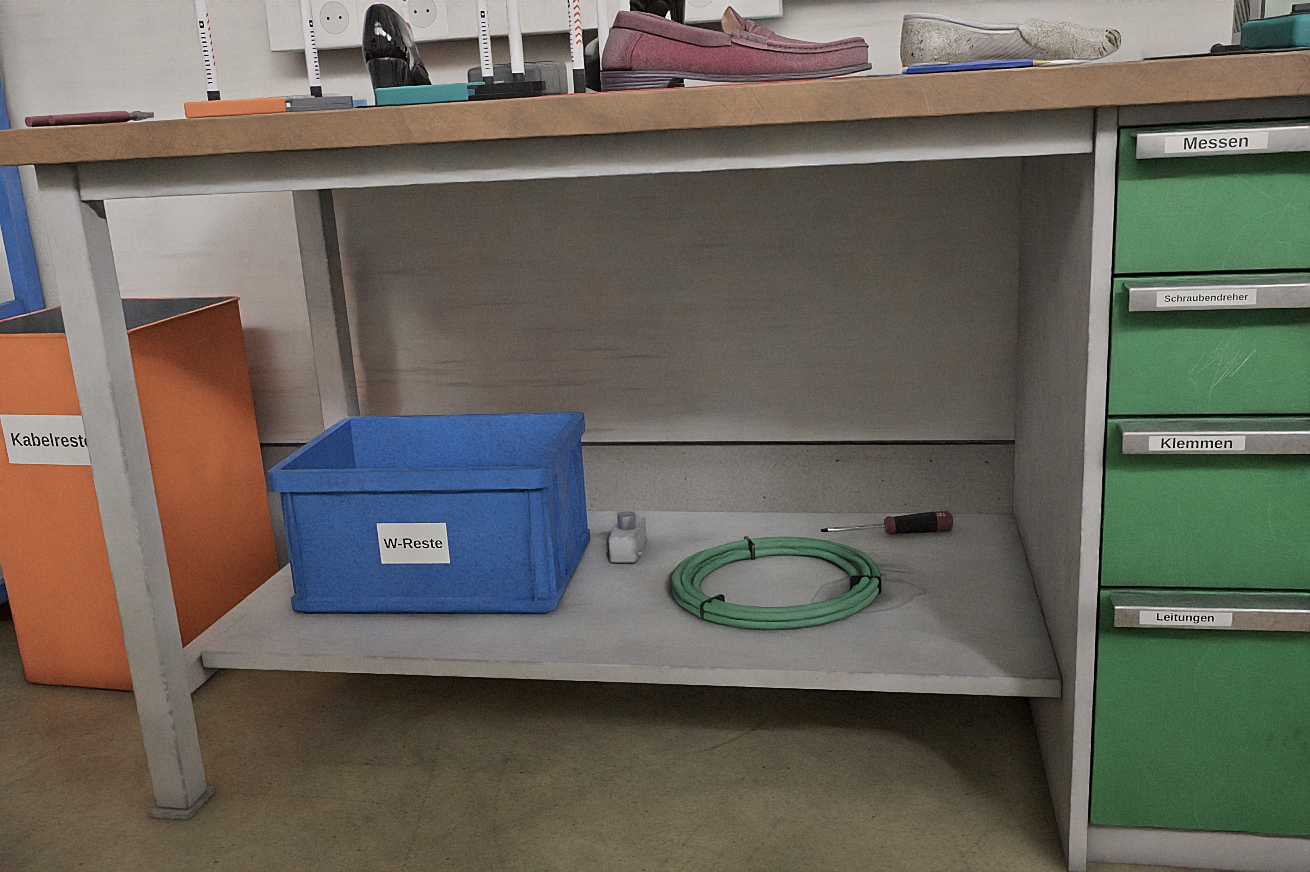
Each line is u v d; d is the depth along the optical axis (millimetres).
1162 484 1265
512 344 2144
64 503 1915
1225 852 1385
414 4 1934
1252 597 1276
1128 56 1836
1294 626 1246
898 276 1988
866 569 1730
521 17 1910
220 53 2097
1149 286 1184
